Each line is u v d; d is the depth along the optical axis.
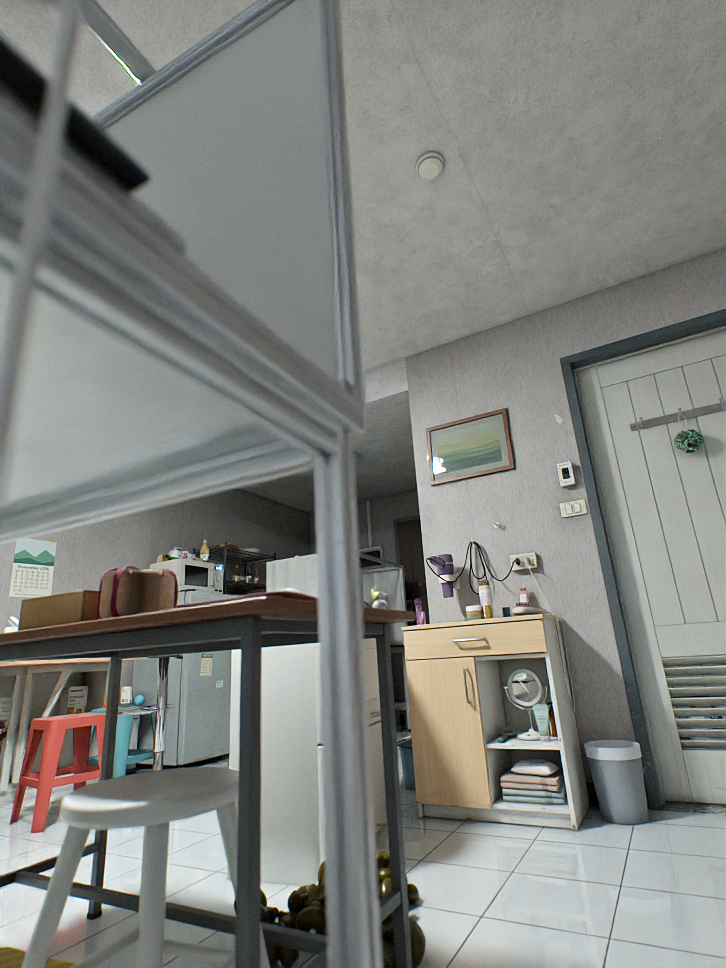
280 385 0.454
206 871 1.728
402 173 1.976
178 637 0.922
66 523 0.733
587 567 2.404
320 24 0.806
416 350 3.132
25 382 0.432
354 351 0.591
